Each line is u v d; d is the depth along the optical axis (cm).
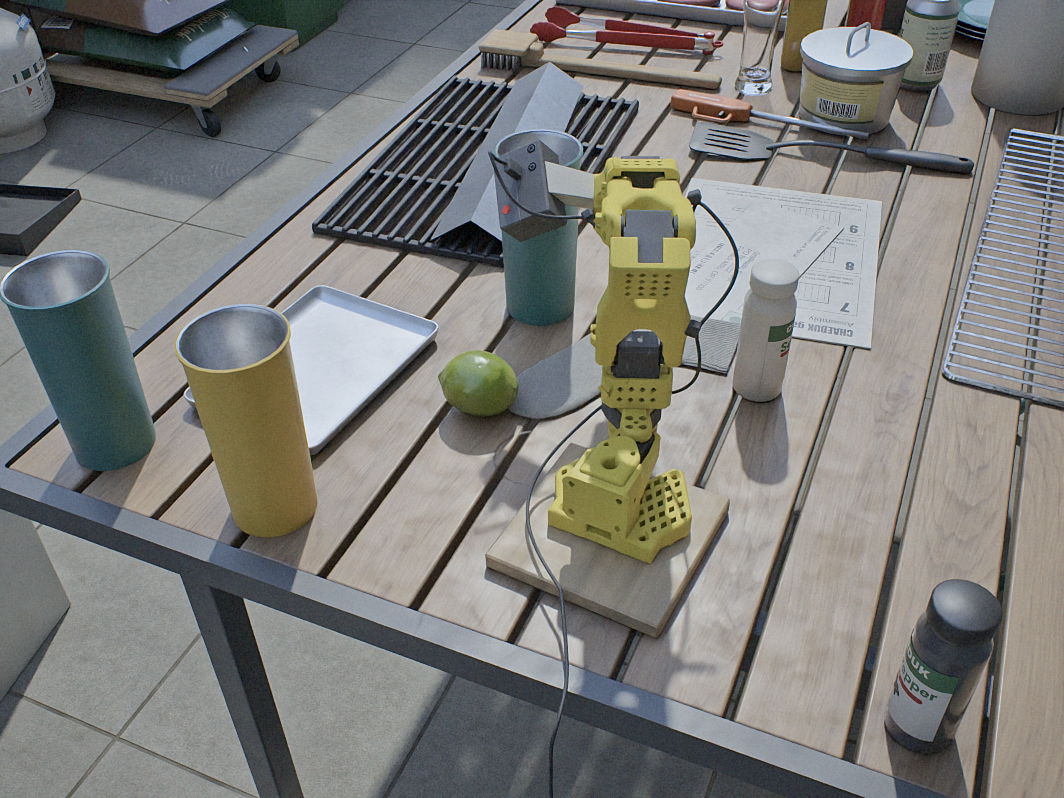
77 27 295.0
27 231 246.9
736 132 130.7
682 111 137.0
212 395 72.1
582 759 145.8
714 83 140.7
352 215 118.6
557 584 74.1
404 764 145.8
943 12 132.6
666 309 69.1
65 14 291.8
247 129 296.2
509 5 365.2
